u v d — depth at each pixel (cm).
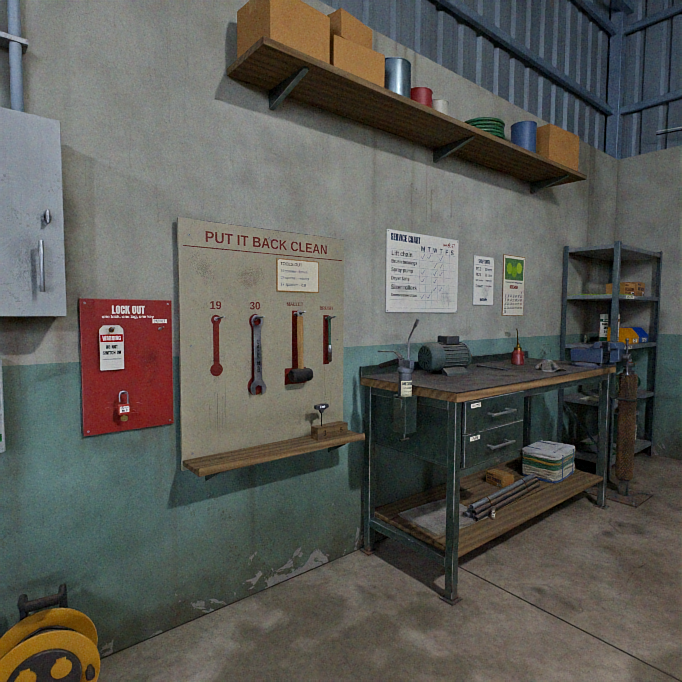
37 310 130.7
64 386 151.8
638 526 266.9
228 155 183.3
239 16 175.6
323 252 210.3
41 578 150.5
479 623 182.8
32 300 129.8
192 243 172.1
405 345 253.8
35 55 142.2
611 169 409.8
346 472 231.5
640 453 406.6
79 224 152.0
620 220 417.4
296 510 213.4
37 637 128.0
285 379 201.0
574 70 384.3
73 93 149.0
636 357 411.4
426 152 256.2
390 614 187.9
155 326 167.5
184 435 174.0
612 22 418.8
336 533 229.5
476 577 214.5
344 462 230.3
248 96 187.4
